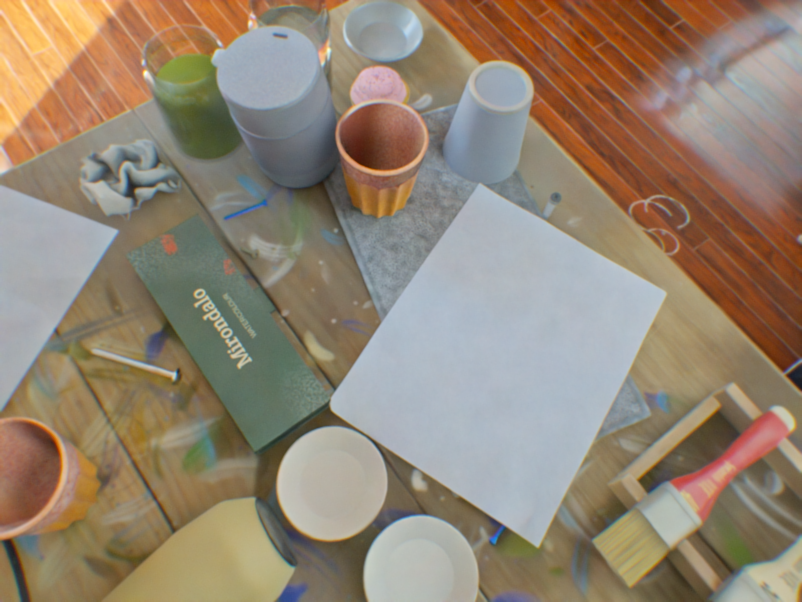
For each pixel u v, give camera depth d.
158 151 0.623
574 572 0.509
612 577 0.510
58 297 0.574
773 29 2.006
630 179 1.752
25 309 0.568
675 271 0.622
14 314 0.566
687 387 0.576
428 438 0.540
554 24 1.961
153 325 0.570
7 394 0.538
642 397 0.565
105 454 0.525
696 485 0.498
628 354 0.581
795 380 1.498
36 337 0.559
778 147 1.824
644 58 1.928
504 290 0.598
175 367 0.556
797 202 1.754
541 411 0.554
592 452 0.548
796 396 0.579
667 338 0.594
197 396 0.547
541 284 0.602
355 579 0.499
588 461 0.545
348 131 0.561
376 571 0.490
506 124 0.569
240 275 0.568
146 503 0.512
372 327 0.582
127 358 0.548
